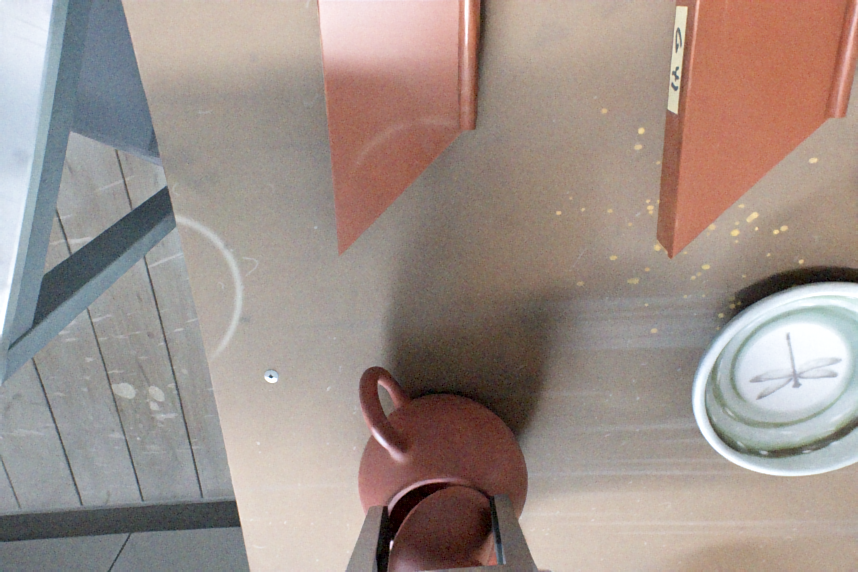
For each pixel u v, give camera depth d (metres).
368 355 0.302
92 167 1.186
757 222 0.275
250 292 0.288
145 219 0.752
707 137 0.240
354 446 0.323
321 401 0.312
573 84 0.251
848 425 0.301
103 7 0.780
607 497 0.337
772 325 0.285
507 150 0.262
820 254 0.281
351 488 0.334
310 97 0.253
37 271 0.500
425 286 0.287
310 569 0.357
